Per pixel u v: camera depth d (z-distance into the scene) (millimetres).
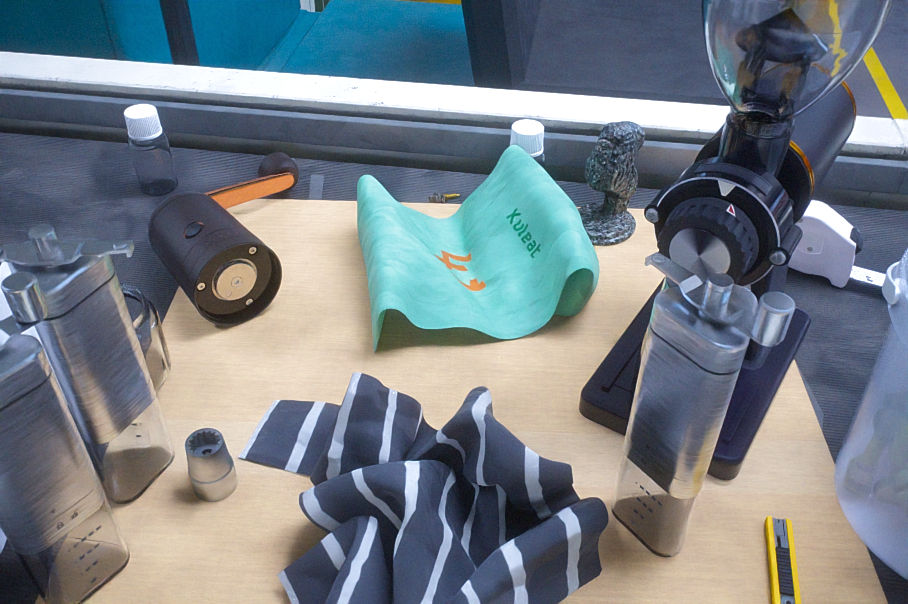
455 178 899
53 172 904
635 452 515
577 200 868
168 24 1105
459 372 671
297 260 781
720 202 499
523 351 690
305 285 753
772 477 594
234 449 610
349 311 727
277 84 951
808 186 542
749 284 528
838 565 540
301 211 842
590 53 1376
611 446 614
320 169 911
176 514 567
